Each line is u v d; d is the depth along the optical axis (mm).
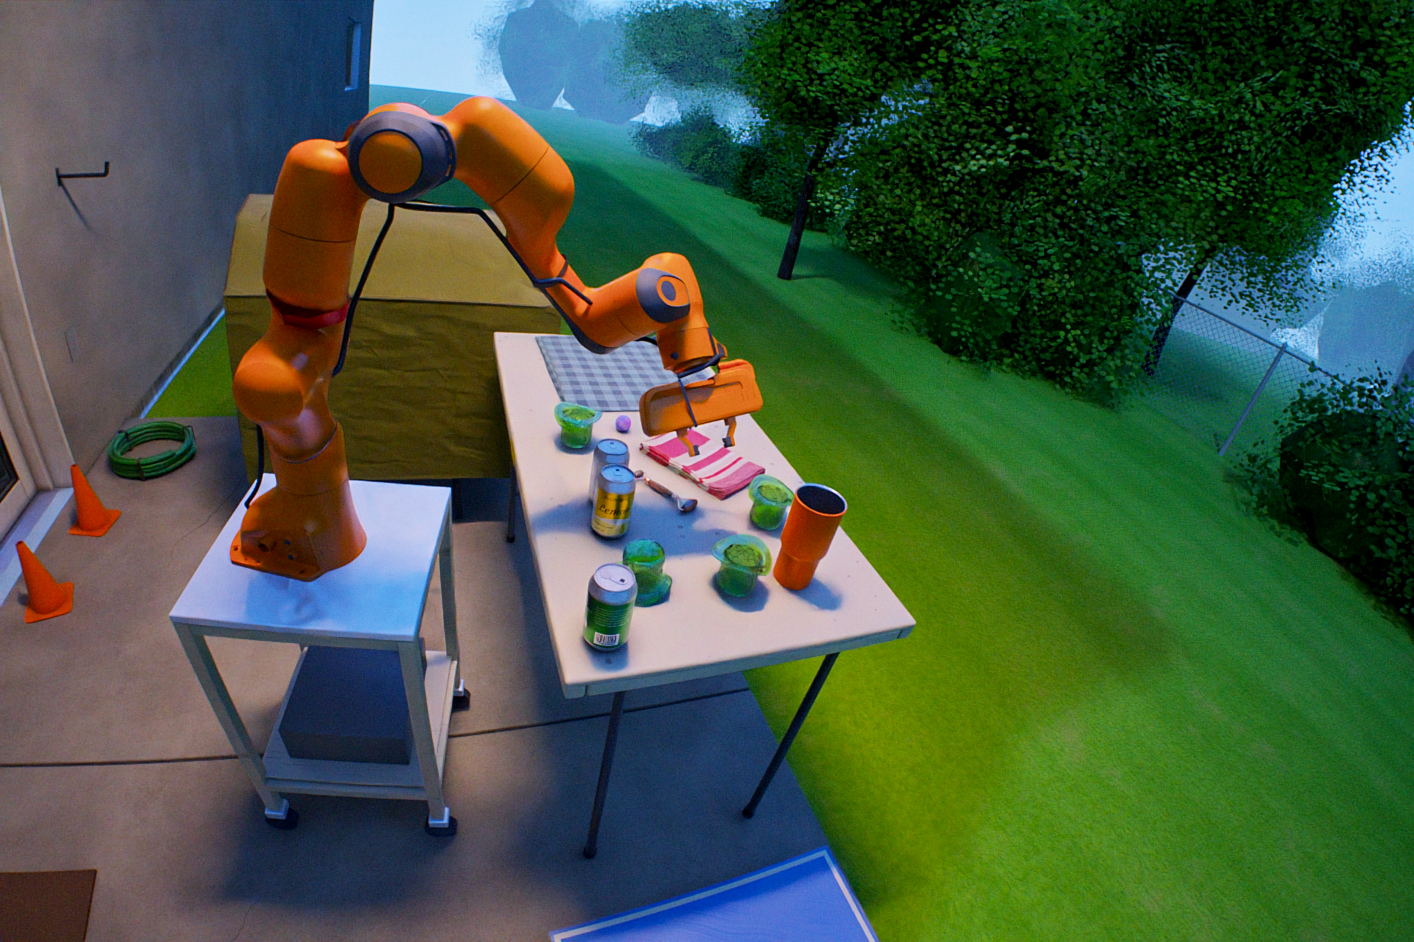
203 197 2749
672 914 1046
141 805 1023
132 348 2115
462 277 1675
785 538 1004
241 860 1016
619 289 868
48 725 1069
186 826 1028
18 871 805
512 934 1064
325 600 845
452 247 1674
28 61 1192
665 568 1017
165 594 1490
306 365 703
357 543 933
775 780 1511
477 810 1270
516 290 1738
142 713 1191
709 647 890
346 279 719
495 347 1642
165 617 1430
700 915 1055
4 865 799
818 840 1386
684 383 1629
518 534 2102
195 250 2719
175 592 1507
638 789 1413
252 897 966
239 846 1038
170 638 1384
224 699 859
